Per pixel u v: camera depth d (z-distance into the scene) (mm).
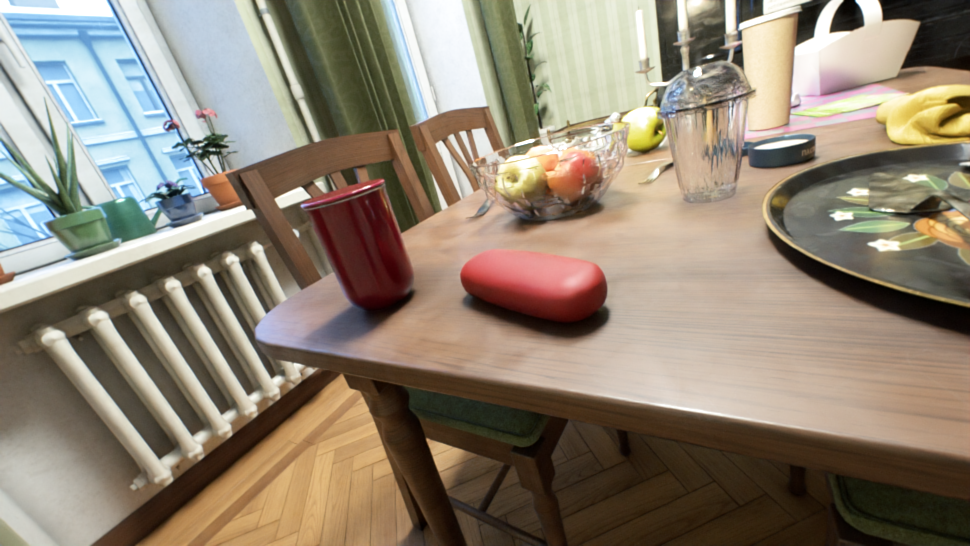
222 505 1258
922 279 238
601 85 2810
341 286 418
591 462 1045
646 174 667
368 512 1087
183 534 1191
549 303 291
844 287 256
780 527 794
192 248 1349
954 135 434
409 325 375
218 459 1393
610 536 864
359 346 363
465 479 1102
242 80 1474
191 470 1329
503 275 335
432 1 2524
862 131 563
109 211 1257
